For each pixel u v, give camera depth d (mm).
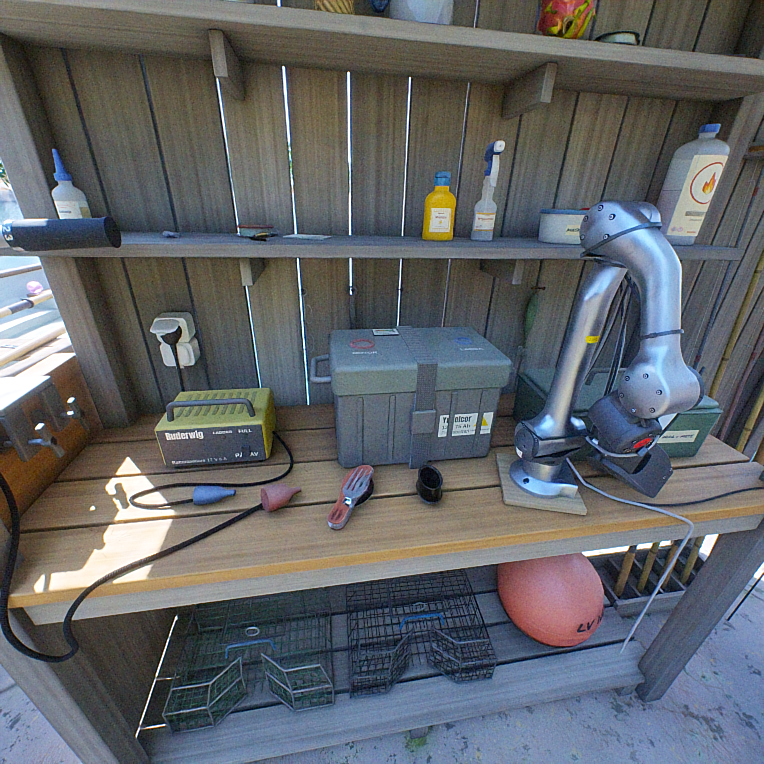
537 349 1011
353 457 720
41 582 510
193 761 869
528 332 953
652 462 615
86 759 716
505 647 1111
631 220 447
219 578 540
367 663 1059
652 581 1307
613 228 460
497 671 1054
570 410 614
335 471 734
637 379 458
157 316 775
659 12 707
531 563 1055
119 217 717
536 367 1037
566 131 775
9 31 541
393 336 765
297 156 718
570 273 924
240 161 707
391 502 662
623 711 1045
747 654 1188
